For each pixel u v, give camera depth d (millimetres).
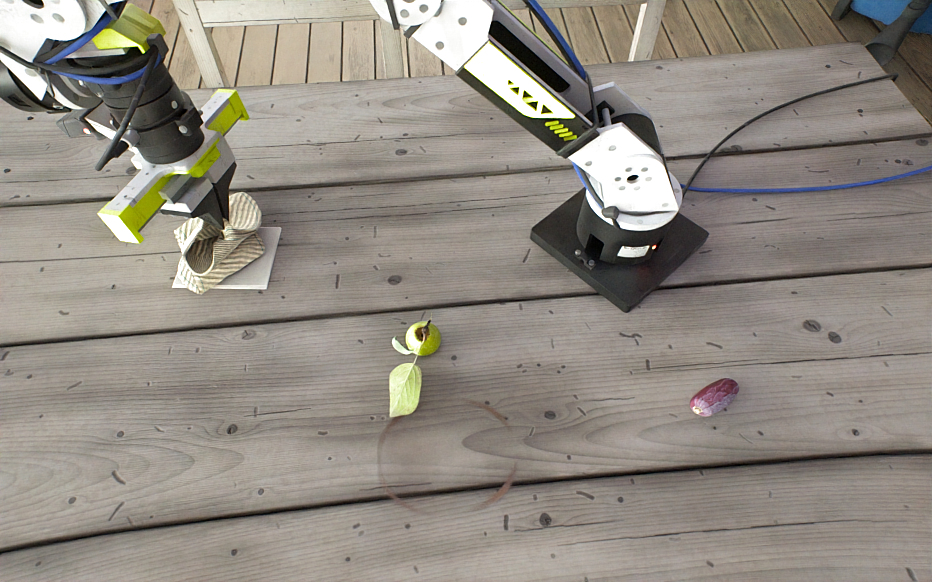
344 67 2046
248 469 525
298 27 2170
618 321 609
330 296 626
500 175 726
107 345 594
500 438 540
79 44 434
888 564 488
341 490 515
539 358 585
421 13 403
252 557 486
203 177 557
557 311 616
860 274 642
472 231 676
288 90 810
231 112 591
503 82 449
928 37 2097
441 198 705
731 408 557
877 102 790
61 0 401
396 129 768
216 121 573
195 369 579
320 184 715
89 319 611
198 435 543
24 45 430
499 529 497
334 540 492
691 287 633
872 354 589
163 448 536
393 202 701
